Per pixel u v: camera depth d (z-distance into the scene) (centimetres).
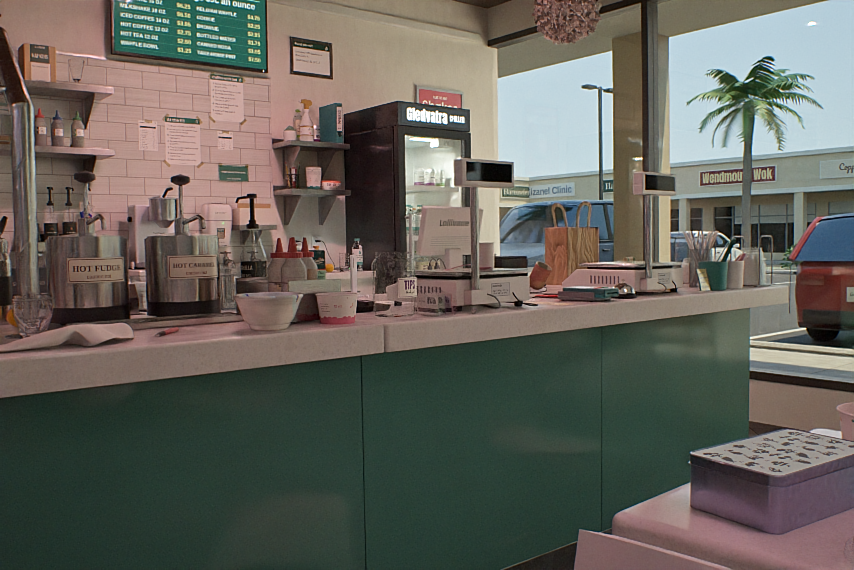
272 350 171.6
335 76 531.7
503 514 233.0
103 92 413.9
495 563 231.7
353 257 260.1
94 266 189.2
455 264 292.9
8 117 167.8
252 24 485.5
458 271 223.9
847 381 415.5
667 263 279.7
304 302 194.9
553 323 227.4
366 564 202.6
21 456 150.4
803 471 81.9
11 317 189.5
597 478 259.8
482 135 616.8
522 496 237.8
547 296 266.2
